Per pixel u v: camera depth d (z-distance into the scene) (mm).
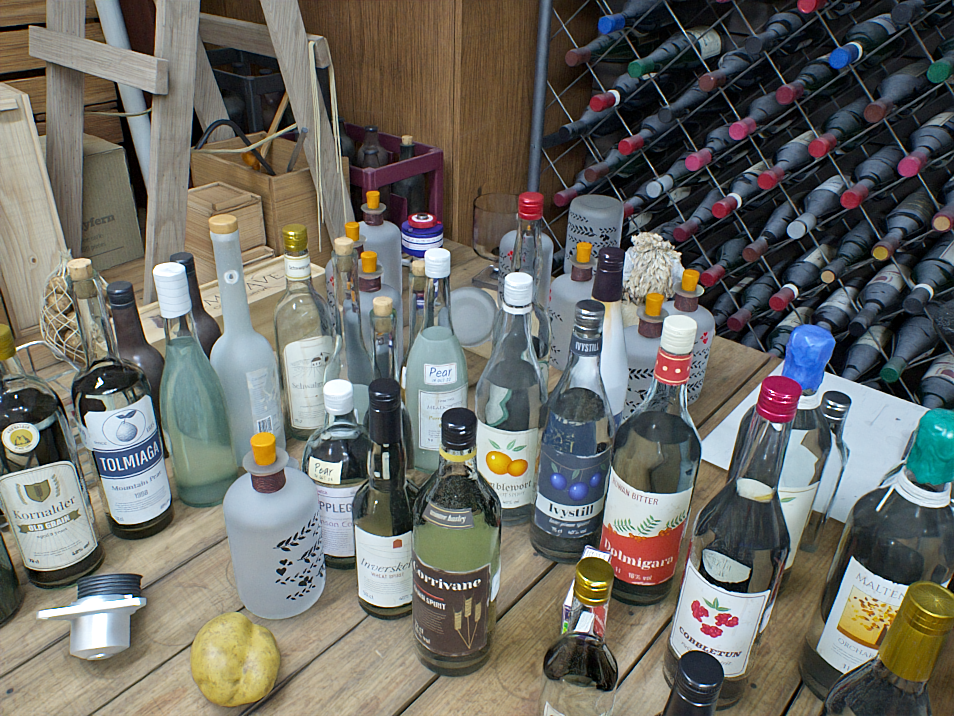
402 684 734
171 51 1068
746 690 740
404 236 1459
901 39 1326
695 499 971
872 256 1302
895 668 512
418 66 1591
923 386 1432
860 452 1055
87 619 719
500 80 1631
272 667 702
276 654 711
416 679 739
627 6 1503
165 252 1168
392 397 685
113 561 854
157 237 1149
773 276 1503
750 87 1614
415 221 1448
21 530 774
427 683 739
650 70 1469
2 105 1111
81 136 1320
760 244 1453
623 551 791
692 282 1073
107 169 1425
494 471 880
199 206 1286
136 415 811
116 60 1097
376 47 1645
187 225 1323
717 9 1612
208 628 704
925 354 1433
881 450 1060
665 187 1530
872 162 1355
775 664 766
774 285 1584
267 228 1384
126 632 736
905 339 1428
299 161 1511
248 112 1601
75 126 1306
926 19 1208
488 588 698
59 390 1133
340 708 711
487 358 1246
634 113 1719
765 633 798
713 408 1145
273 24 1176
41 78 1462
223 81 1613
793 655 776
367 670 746
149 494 861
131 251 1518
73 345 1155
